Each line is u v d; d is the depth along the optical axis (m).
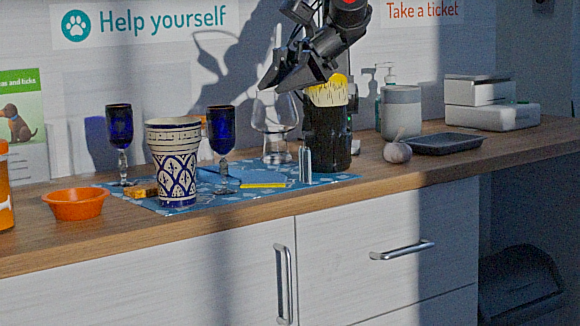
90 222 1.226
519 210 2.248
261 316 1.355
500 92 1.986
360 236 1.463
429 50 2.121
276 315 1.374
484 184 2.301
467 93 1.953
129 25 1.620
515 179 2.245
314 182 1.436
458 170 1.562
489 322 1.851
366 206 1.463
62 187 1.478
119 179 1.531
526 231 2.238
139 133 1.664
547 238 2.184
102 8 1.581
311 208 1.360
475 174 1.594
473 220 1.641
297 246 1.381
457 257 1.627
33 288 1.115
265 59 1.823
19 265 1.077
